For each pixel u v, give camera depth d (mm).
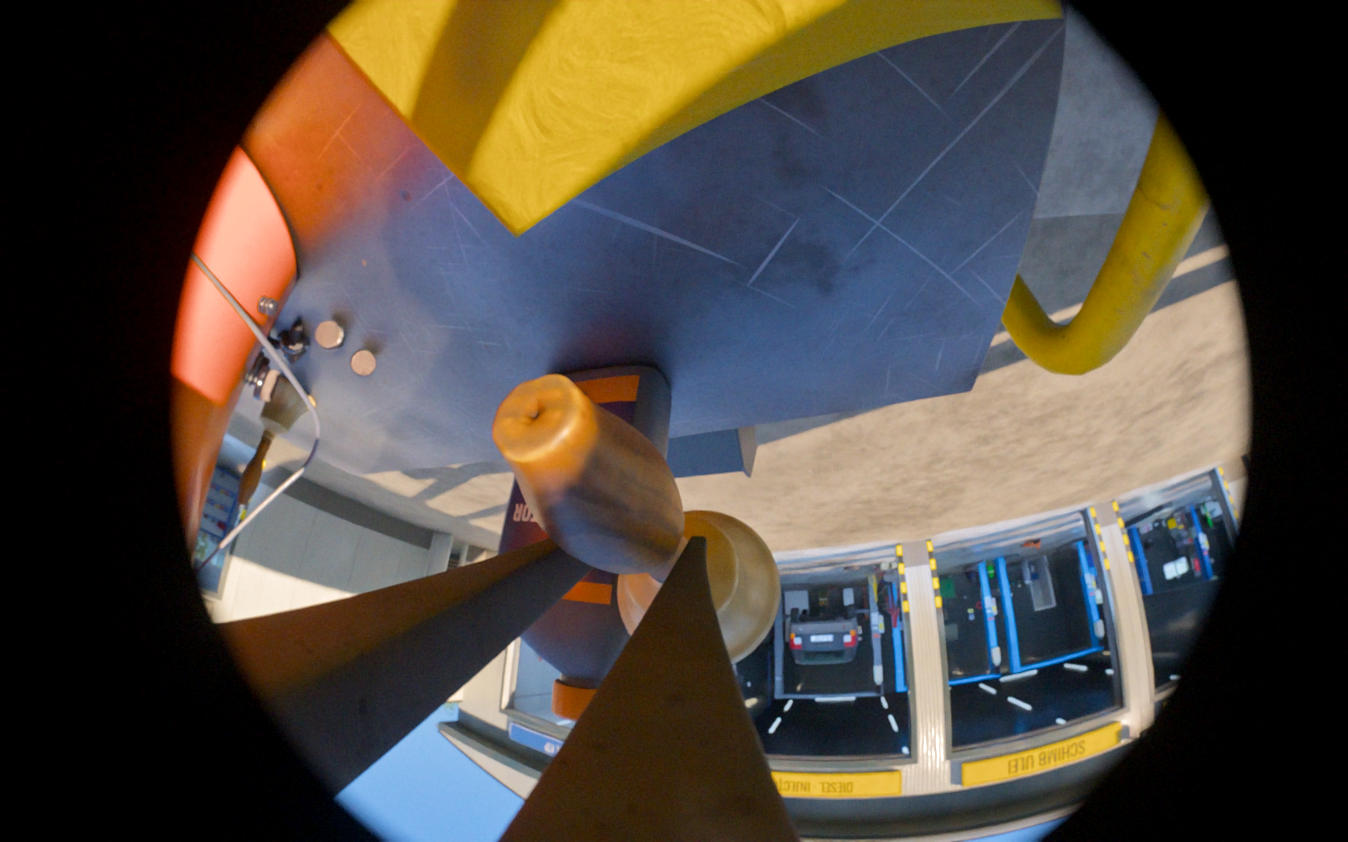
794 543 5076
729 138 135
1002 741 3344
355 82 89
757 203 162
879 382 282
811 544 5166
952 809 2955
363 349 246
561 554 71
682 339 248
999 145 119
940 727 3720
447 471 3096
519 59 100
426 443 419
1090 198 660
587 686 171
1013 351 1448
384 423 375
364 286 193
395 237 165
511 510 225
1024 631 9993
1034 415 1938
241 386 134
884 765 3695
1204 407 1726
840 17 88
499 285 204
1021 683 7929
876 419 2024
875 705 9369
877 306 214
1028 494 3449
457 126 119
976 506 3722
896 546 5357
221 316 99
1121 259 245
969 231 161
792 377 281
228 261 97
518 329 239
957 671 10304
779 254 187
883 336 237
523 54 99
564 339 249
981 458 2513
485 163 137
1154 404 1746
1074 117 502
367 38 74
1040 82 89
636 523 55
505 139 129
